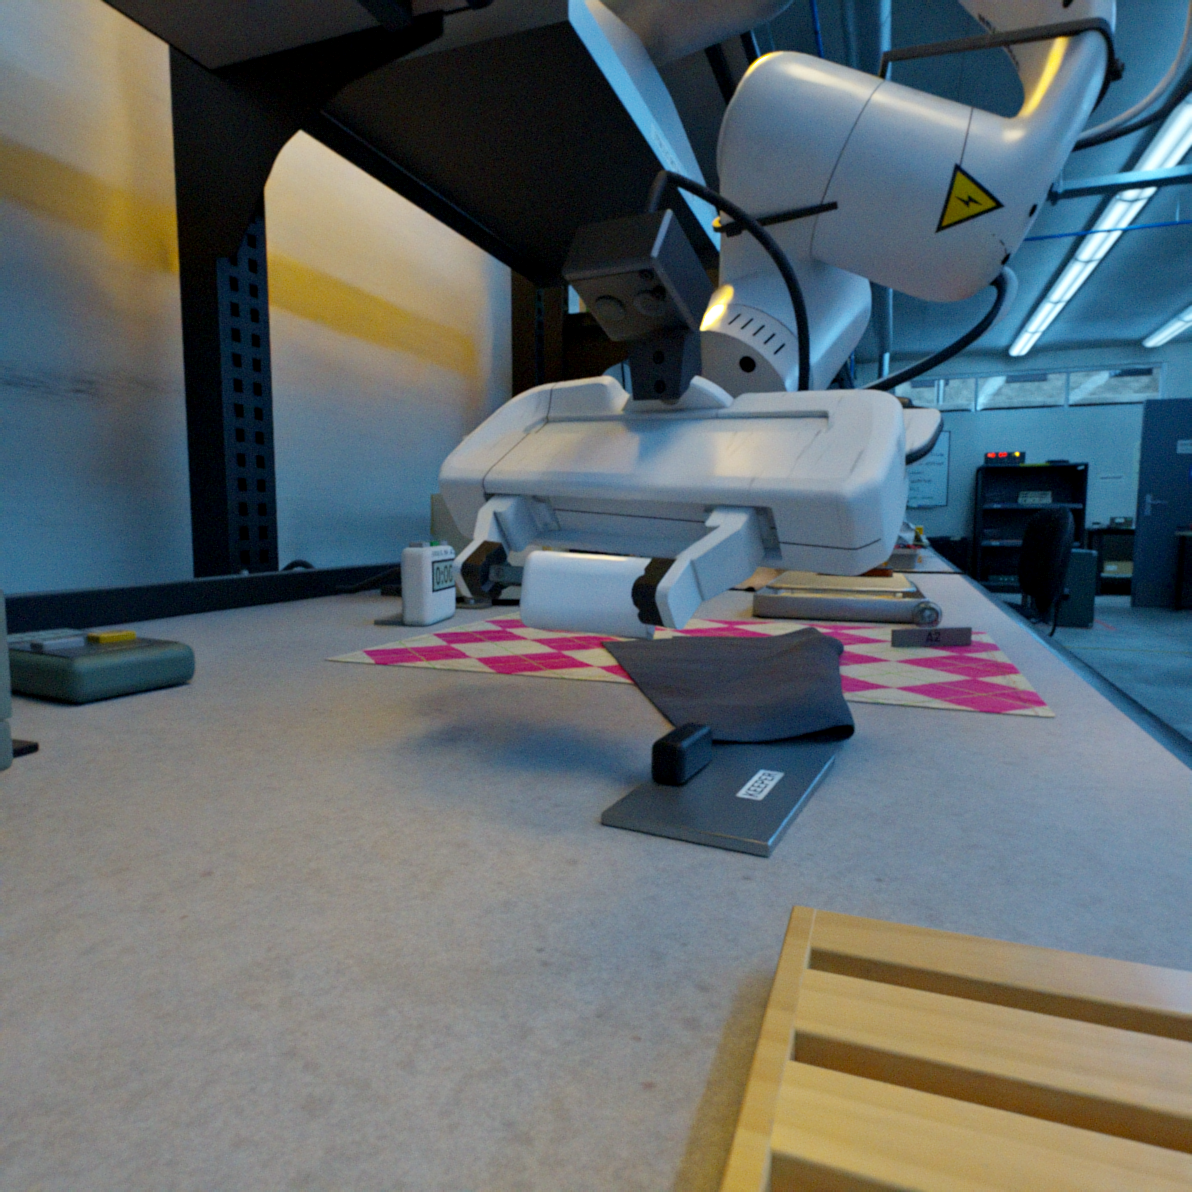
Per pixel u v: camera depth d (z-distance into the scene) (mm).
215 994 148
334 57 712
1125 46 3395
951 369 9920
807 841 219
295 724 344
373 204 1232
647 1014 142
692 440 307
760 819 225
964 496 9996
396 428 1309
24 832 225
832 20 3220
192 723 346
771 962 159
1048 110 310
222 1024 139
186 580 742
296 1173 108
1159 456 7711
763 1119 98
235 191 763
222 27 697
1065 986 126
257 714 362
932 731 333
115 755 299
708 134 1855
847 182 331
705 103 1717
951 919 176
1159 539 7776
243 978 153
